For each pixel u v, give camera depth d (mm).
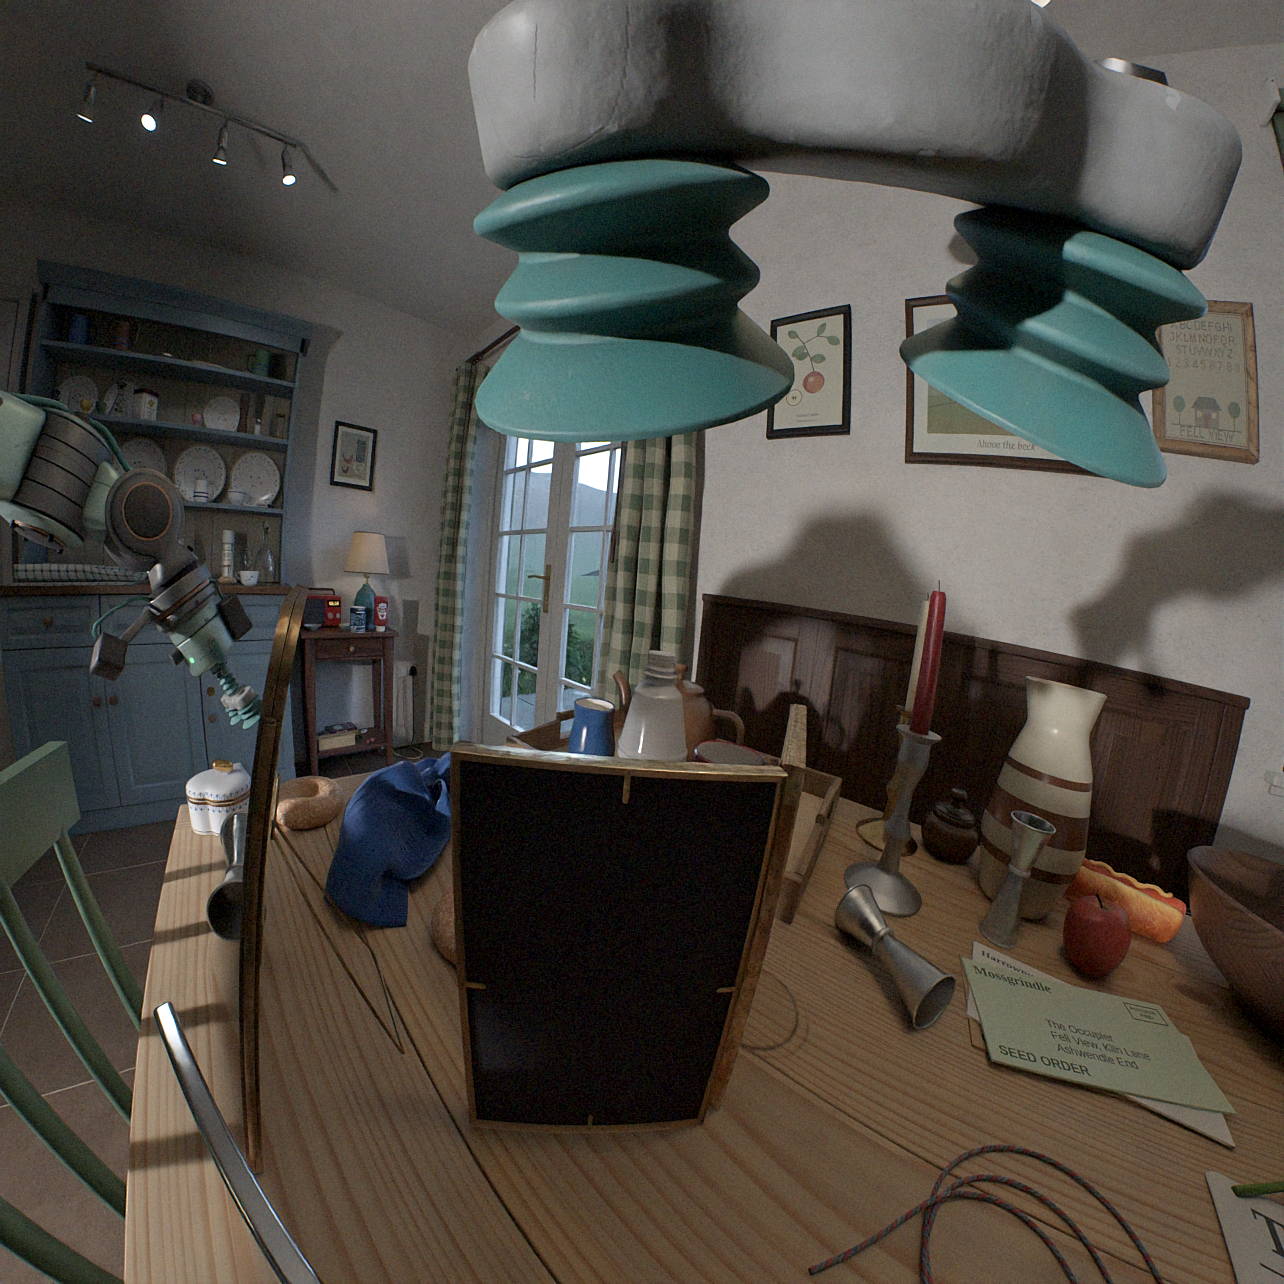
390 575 2401
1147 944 234
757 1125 180
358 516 2189
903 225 797
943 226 725
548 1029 164
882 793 943
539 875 152
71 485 173
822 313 986
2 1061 80
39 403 149
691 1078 176
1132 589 535
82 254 844
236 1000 188
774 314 1107
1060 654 630
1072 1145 119
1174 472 444
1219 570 391
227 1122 126
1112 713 558
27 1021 420
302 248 1462
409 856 360
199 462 1476
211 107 664
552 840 150
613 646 1422
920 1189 131
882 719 941
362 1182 129
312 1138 138
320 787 415
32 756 163
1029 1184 112
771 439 1156
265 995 200
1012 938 282
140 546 228
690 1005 168
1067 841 281
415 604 2558
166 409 1309
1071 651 642
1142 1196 78
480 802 146
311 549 2015
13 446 130
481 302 2073
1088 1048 163
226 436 1454
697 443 1345
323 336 1820
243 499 1584
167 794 1283
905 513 908
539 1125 174
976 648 773
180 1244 74
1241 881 181
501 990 158
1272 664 312
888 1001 254
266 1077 156
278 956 231
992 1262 89
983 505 769
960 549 818
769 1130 177
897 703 915
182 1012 164
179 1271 66
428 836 395
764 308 1128
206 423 1446
